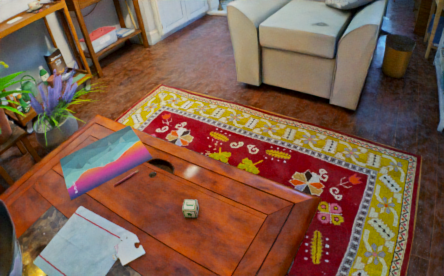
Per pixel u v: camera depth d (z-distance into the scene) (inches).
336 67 58.42
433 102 64.34
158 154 34.76
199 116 70.08
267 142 60.41
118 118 73.98
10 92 50.34
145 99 79.23
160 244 25.58
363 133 59.24
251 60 69.72
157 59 99.27
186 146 62.53
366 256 38.91
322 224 44.35
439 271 34.72
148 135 37.90
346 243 41.14
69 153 37.04
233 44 69.89
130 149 36.05
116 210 29.05
